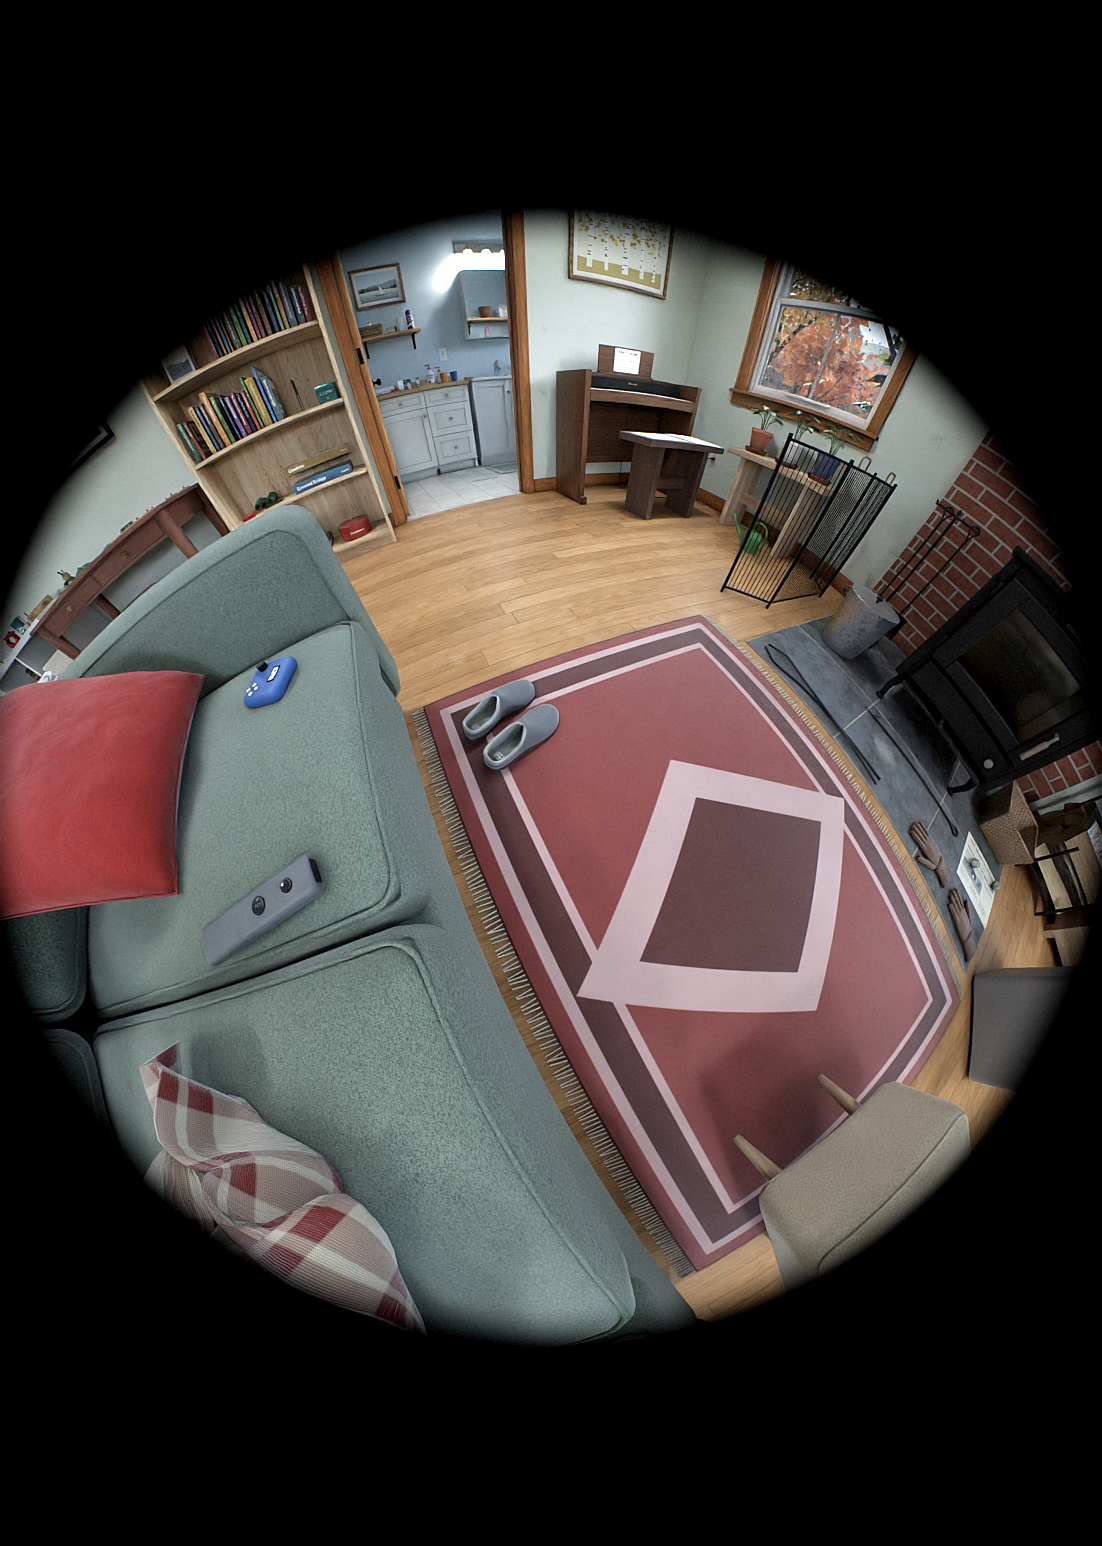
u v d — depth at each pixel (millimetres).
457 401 1591
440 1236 93
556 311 685
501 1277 77
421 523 1516
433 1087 162
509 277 491
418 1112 149
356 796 272
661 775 727
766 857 628
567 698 833
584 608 1028
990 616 353
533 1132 177
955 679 528
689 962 542
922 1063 331
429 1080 164
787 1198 168
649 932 573
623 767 738
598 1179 265
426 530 1449
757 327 564
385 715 391
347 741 300
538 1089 314
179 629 269
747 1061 436
